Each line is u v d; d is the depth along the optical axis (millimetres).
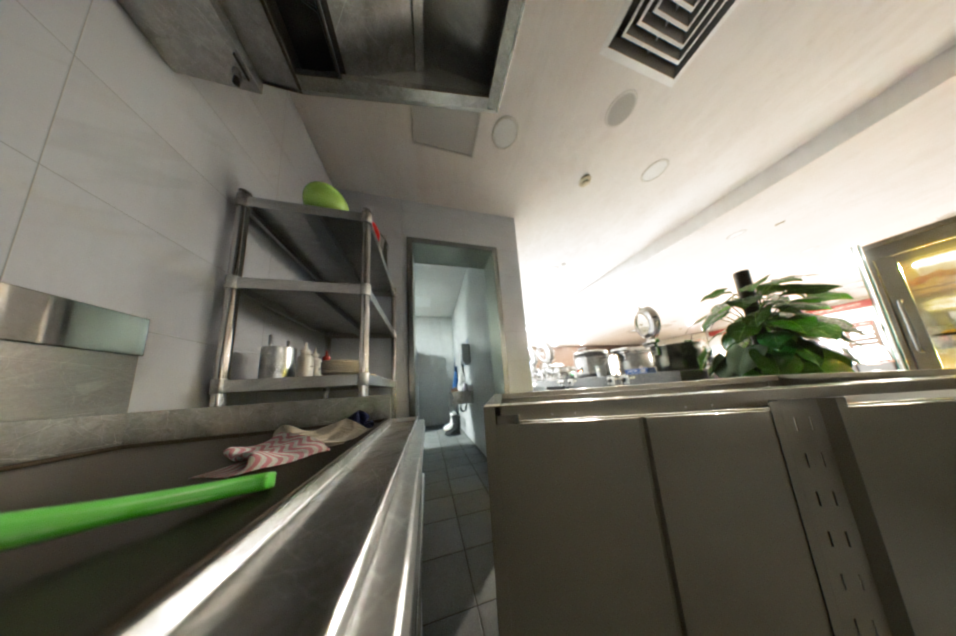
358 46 726
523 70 1170
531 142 1523
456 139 1471
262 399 933
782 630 313
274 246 1039
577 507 375
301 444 310
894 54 1205
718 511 346
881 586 311
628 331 7518
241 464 265
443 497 1651
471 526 1285
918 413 330
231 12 570
